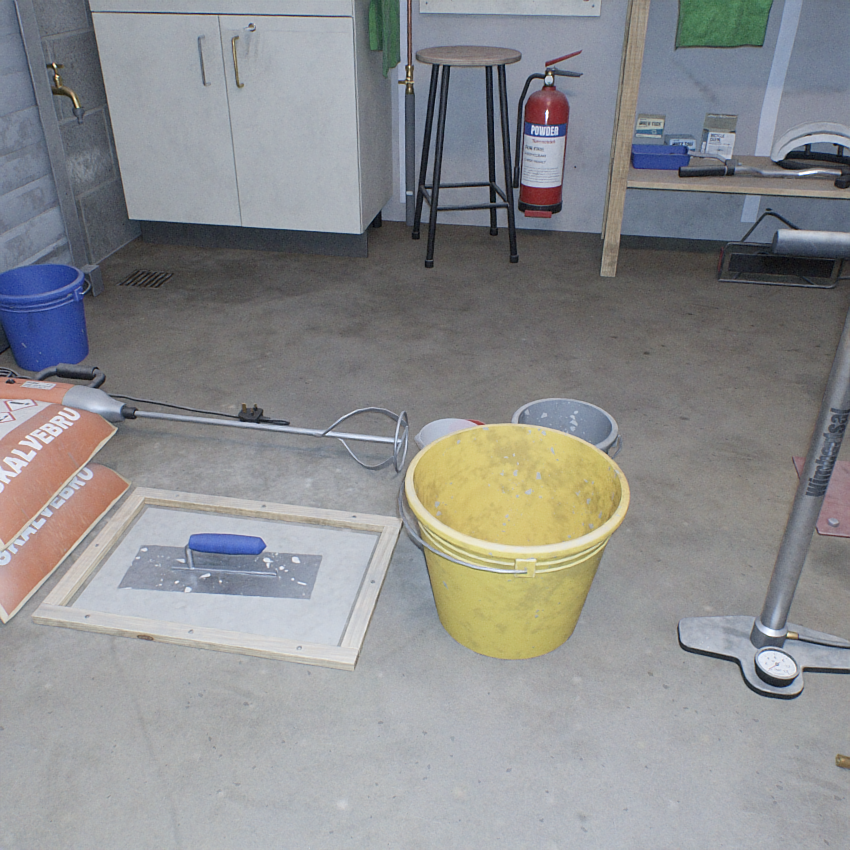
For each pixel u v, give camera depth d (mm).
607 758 1124
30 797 1074
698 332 2280
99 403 1760
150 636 1300
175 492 1614
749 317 2366
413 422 1873
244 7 2381
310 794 1078
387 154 2917
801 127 2572
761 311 2402
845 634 1319
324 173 2586
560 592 1184
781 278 2622
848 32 2546
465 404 1942
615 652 1287
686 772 1106
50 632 1322
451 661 1271
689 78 2692
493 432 1372
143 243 2902
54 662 1269
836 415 1058
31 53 2157
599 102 2780
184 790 1083
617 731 1162
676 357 2150
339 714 1186
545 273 2658
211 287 2556
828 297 2491
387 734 1157
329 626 1332
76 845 1018
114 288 2549
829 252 962
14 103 2161
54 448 1442
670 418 1888
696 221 2916
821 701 1206
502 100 2516
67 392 1765
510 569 1137
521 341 2231
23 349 2044
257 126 2551
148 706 1198
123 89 2571
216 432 1836
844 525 1546
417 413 1907
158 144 2640
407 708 1195
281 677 1244
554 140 2711
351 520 1539
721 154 2681
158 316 2370
